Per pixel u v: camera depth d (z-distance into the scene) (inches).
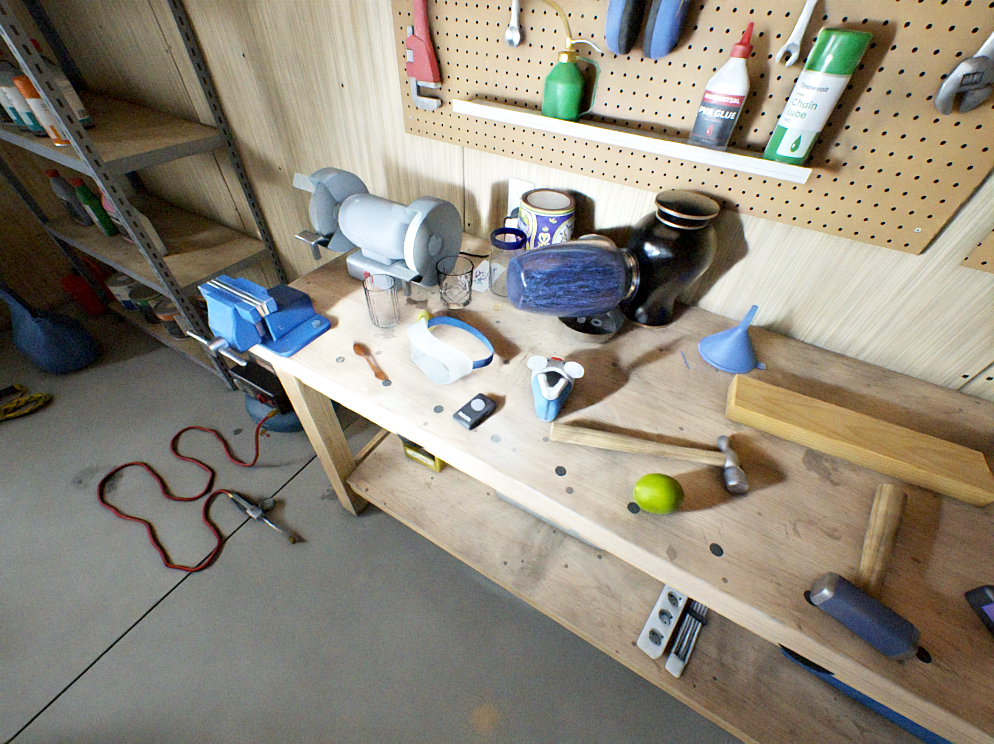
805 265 32.24
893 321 31.53
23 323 69.84
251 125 54.95
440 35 34.76
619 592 44.35
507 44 31.39
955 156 24.17
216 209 72.99
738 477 24.26
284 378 39.35
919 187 25.72
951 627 20.10
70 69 68.28
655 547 22.27
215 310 28.72
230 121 56.62
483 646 48.43
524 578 44.95
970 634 19.91
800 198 29.09
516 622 50.35
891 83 23.72
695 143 28.08
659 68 28.67
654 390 30.68
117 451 64.84
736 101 25.62
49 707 42.92
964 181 24.60
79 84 69.81
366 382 29.99
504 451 26.25
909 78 23.27
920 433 26.89
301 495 60.92
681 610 41.90
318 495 61.04
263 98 50.84
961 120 23.24
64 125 43.87
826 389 31.56
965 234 26.62
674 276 31.26
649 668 39.61
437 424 27.55
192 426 68.28
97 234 70.37
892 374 33.12
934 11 21.48
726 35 25.97
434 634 49.07
